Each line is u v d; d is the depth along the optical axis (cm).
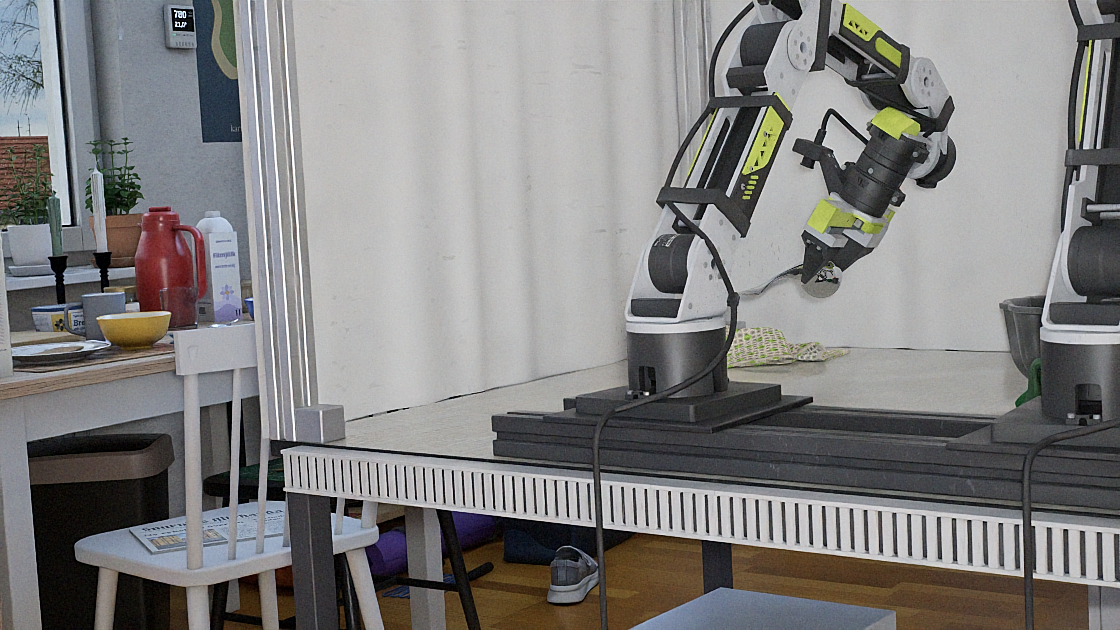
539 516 148.3
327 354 181.1
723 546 241.7
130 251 383.6
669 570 407.8
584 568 390.0
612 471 146.5
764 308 238.1
